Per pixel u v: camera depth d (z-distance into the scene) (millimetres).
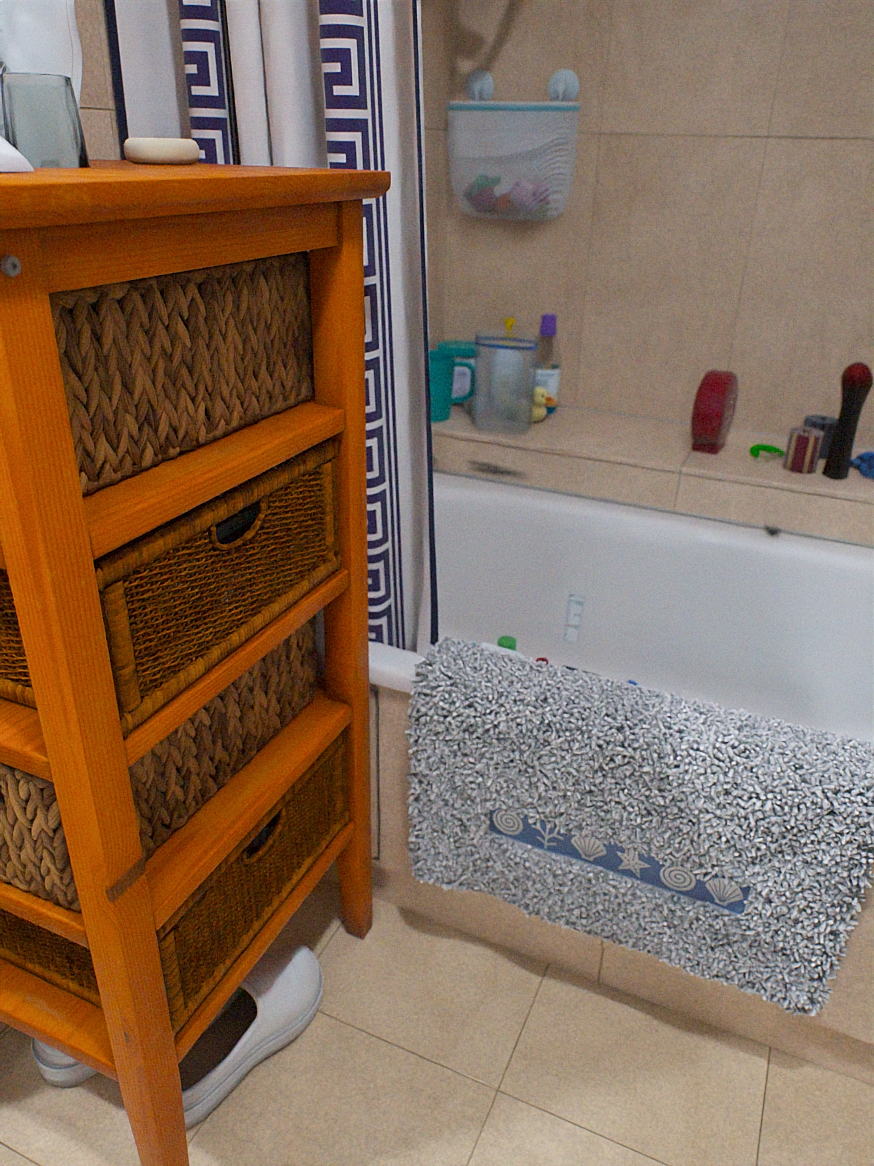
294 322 860
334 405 904
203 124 944
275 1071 1079
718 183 1604
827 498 1477
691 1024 1151
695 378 1759
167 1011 819
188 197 597
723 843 949
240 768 945
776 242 1604
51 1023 873
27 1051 1094
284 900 1022
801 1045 1101
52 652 609
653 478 1587
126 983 754
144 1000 780
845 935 944
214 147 955
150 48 966
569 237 1750
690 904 1011
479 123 1715
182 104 1010
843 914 925
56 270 540
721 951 1013
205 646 773
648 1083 1076
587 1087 1070
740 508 1544
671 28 1538
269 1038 1081
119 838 701
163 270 624
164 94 995
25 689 721
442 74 1681
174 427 733
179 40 982
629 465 1596
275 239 737
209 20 905
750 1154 1003
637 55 1575
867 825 875
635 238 1700
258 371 826
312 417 866
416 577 1159
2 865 783
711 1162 994
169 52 983
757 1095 1066
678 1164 991
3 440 543
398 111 919
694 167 1610
